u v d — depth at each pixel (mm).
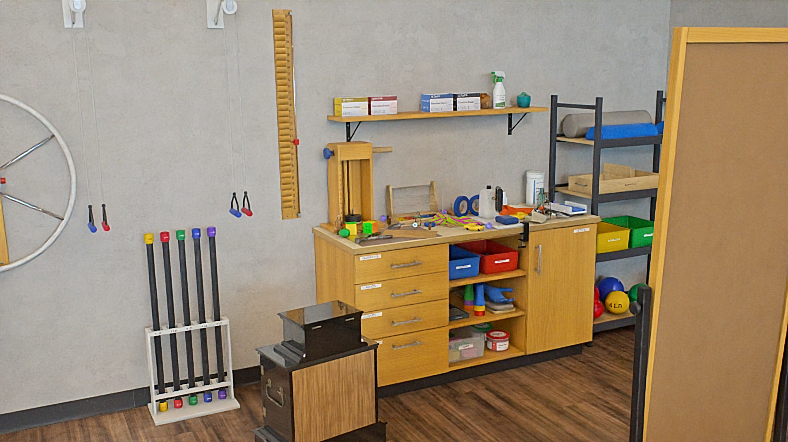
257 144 4003
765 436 2618
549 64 4718
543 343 4371
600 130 4424
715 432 2500
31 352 3700
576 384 4163
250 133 3976
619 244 4709
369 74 4207
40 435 3684
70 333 3764
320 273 4204
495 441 3558
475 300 4227
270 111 4001
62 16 3495
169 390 3878
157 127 3767
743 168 2266
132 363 3925
